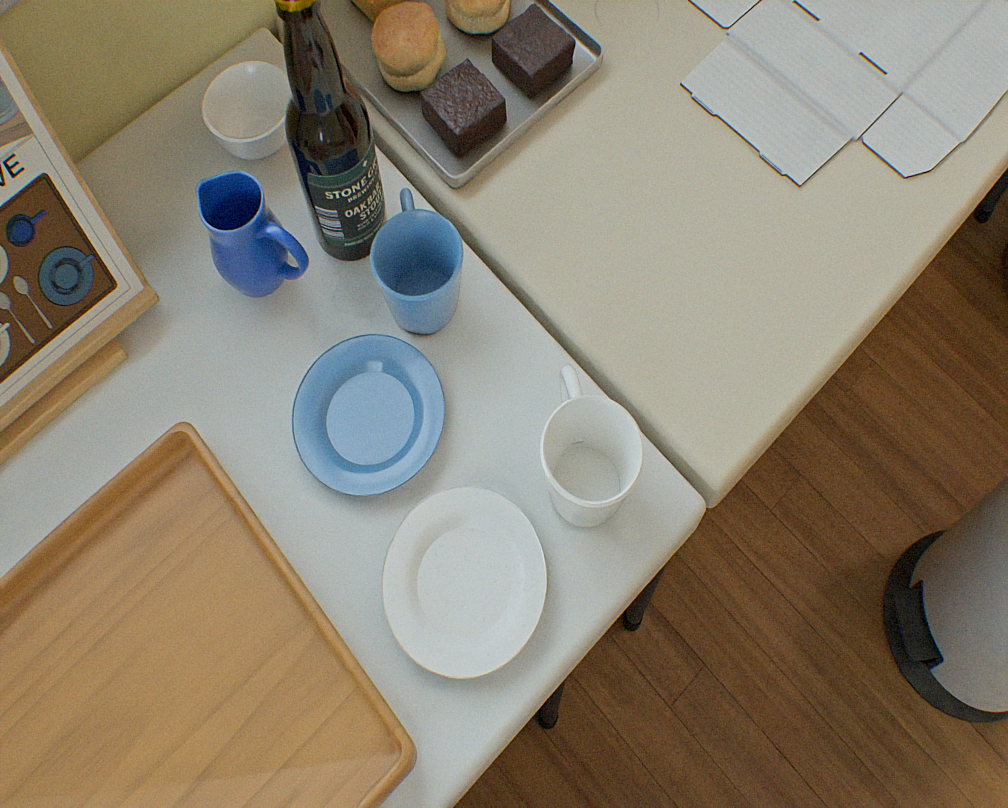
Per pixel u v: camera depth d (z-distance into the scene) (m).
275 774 0.573
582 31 0.825
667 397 0.687
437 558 0.632
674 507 0.650
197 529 0.641
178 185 0.778
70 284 0.670
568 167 0.780
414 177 0.795
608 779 1.269
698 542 1.408
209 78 0.829
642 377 0.694
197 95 0.820
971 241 1.633
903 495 1.435
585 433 0.650
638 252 0.742
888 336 1.554
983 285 1.594
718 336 0.708
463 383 0.695
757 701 1.309
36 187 0.629
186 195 0.774
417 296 0.654
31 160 0.620
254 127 0.794
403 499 0.656
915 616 1.293
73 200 0.649
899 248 0.739
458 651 0.598
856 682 1.317
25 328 0.660
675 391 0.689
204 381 0.699
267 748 0.579
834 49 0.827
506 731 0.591
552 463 0.645
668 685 1.320
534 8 0.815
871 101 0.801
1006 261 1.585
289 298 0.729
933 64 0.820
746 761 1.276
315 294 0.730
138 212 0.767
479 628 0.612
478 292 0.729
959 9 0.851
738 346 0.704
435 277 0.728
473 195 0.769
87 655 0.605
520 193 0.769
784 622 1.355
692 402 0.685
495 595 0.621
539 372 0.698
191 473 0.659
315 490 0.660
